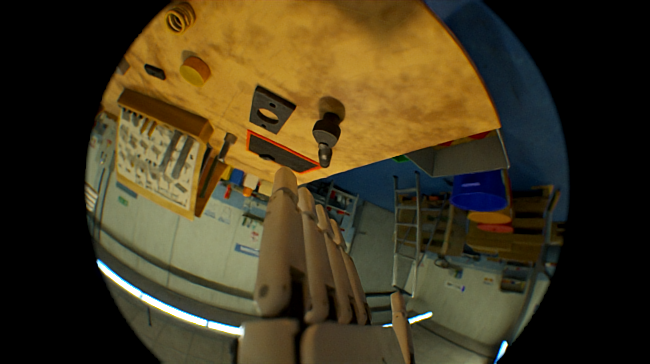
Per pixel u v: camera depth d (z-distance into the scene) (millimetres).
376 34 72
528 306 1598
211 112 240
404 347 73
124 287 946
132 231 1994
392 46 77
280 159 398
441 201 2200
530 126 506
